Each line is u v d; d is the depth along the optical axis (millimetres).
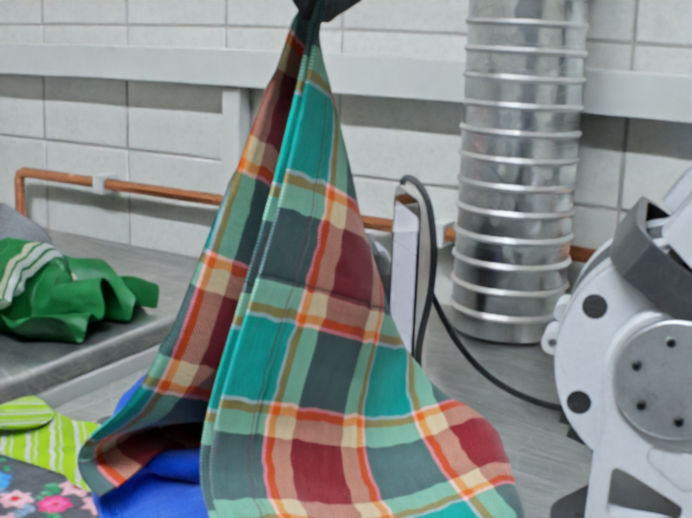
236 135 1000
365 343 500
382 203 958
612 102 783
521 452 565
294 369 466
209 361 446
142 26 1077
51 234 1103
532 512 492
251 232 453
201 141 1062
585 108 796
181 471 468
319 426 483
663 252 283
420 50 903
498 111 724
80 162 1168
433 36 894
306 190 450
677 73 784
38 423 554
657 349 289
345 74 910
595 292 302
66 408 604
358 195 971
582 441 334
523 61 708
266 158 454
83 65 1086
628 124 816
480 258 756
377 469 501
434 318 830
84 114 1149
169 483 476
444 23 885
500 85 719
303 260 456
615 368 295
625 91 776
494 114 726
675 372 288
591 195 845
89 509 475
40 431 555
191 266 978
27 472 511
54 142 1187
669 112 760
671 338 285
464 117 764
